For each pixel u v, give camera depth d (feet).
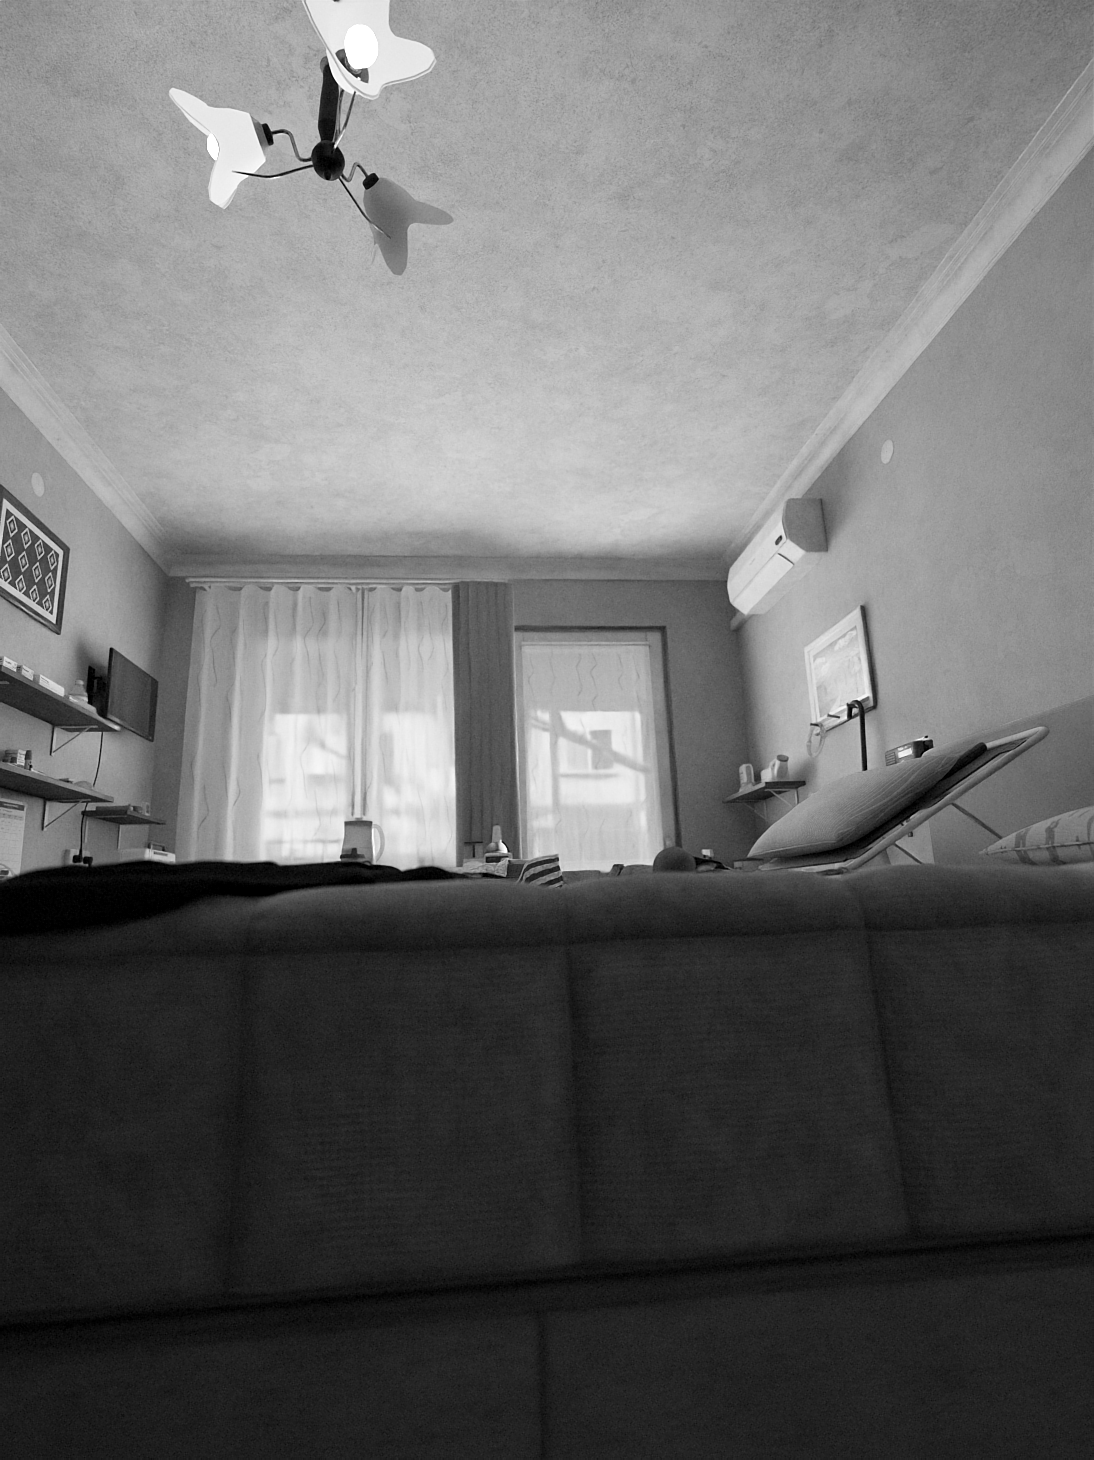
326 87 5.475
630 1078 2.088
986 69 6.489
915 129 6.979
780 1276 2.049
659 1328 1.994
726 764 15.165
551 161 7.161
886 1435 1.989
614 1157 2.044
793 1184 2.056
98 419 10.631
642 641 15.696
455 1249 1.941
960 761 6.104
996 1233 2.124
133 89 6.414
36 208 7.454
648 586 15.850
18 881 2.289
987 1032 2.210
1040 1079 2.185
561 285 8.603
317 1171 1.952
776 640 13.880
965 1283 2.088
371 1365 1.915
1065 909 2.343
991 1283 2.094
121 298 8.571
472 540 14.524
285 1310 1.931
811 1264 2.071
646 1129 2.059
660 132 6.926
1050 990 2.251
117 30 5.984
